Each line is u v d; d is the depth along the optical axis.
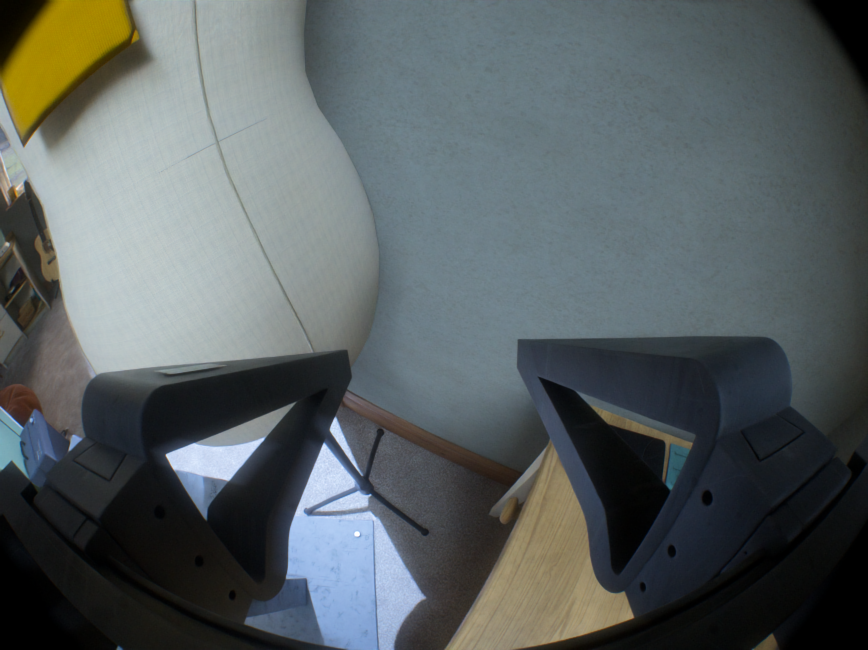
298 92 0.192
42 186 0.086
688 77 0.182
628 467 0.057
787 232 0.199
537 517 0.329
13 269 1.192
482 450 0.928
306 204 0.214
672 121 0.221
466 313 0.557
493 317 0.532
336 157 0.246
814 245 0.178
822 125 0.103
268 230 0.192
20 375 1.060
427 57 0.296
